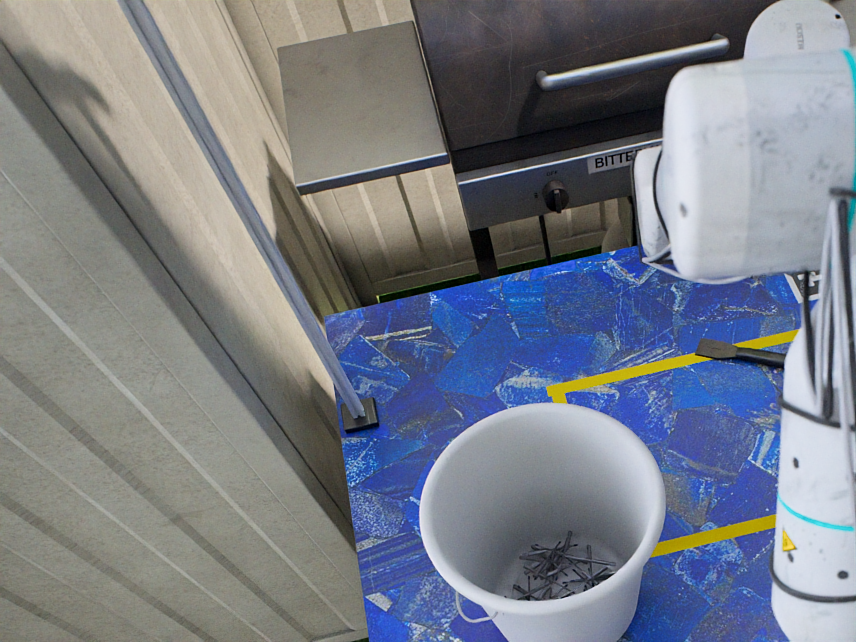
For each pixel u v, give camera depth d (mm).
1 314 903
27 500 1188
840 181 360
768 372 1286
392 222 2161
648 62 1247
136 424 1107
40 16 821
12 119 718
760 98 350
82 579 1390
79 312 917
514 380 1303
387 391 1306
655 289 1372
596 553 1159
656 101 1350
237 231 1329
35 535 1252
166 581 1478
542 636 957
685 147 356
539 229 2303
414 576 1160
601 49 1273
